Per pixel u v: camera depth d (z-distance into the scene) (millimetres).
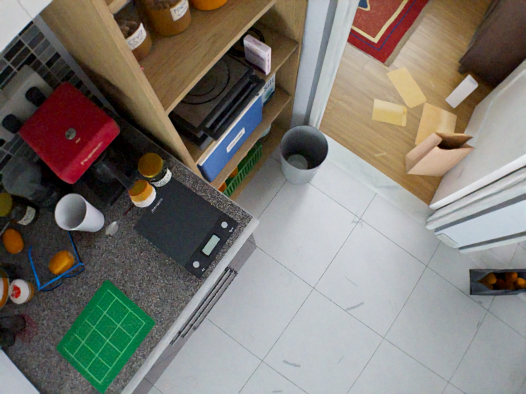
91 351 759
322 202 1797
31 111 699
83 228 762
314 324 1629
